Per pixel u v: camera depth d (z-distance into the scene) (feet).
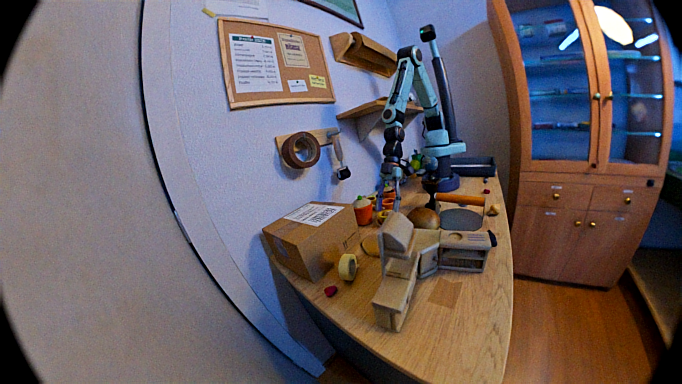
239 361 0.507
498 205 1.168
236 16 0.984
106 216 0.205
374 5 2.639
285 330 1.559
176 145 0.868
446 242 0.809
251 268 1.378
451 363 0.389
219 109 1.105
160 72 0.666
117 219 0.253
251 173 1.373
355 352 1.069
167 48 0.644
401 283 0.645
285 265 1.272
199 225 1.023
